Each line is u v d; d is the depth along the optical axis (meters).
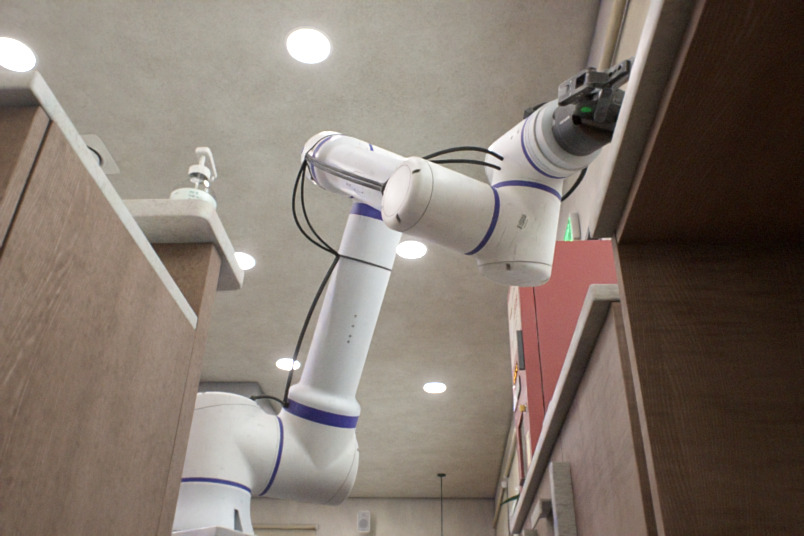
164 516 0.875
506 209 0.941
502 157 1.005
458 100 3.203
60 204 0.647
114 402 0.747
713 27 0.469
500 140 1.036
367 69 3.057
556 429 1.107
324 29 2.880
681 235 0.673
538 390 1.595
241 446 1.347
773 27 0.468
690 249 0.681
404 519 9.120
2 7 2.815
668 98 0.527
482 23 2.842
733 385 0.607
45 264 0.621
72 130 0.669
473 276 4.504
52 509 0.627
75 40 2.950
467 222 0.915
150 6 2.799
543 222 0.965
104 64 3.058
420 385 6.039
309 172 1.394
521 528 1.715
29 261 0.597
